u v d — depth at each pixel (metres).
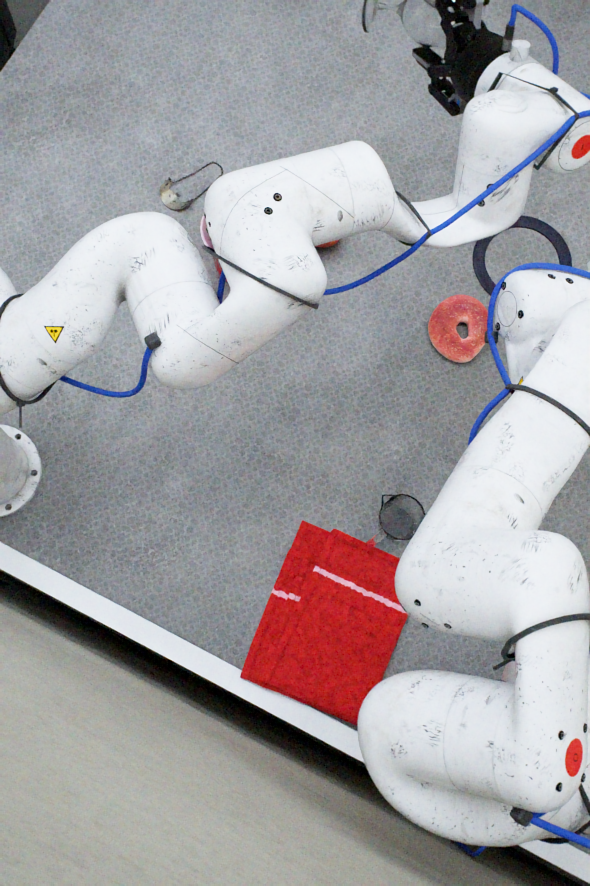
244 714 1.617
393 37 1.425
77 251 0.853
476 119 0.863
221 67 1.397
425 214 0.937
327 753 1.780
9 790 0.341
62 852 0.301
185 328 0.840
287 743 1.457
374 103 1.394
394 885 0.604
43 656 0.840
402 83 1.405
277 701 1.177
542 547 0.655
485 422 1.279
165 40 1.404
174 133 1.365
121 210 1.331
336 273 1.323
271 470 1.247
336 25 1.425
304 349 1.292
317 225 0.836
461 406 1.283
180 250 0.877
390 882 0.608
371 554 1.219
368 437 1.265
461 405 1.283
